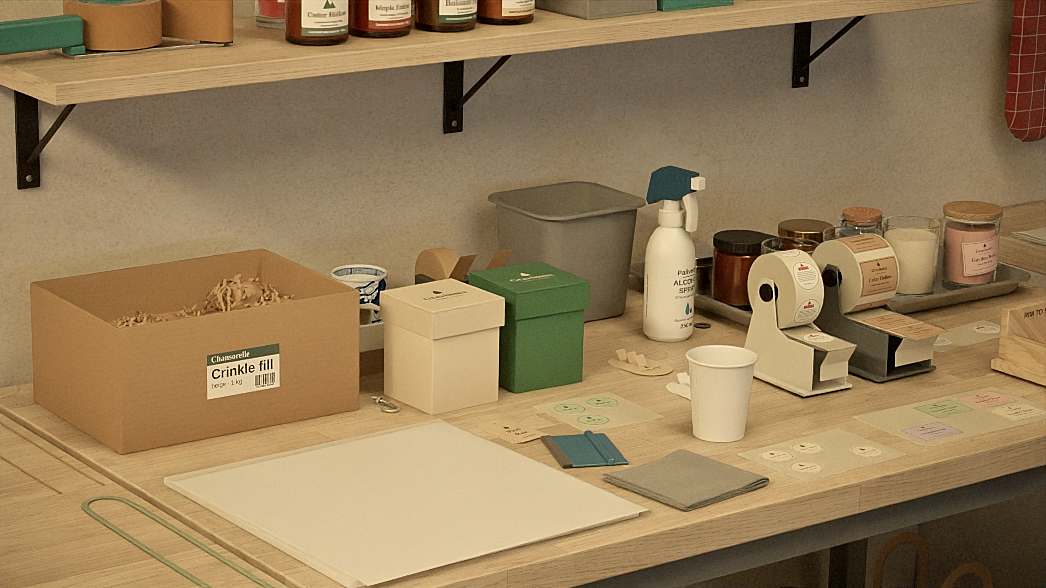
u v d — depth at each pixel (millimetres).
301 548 2547
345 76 3250
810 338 3079
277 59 2880
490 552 2548
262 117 3193
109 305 3020
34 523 2620
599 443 2869
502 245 3359
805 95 3714
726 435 2903
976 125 3934
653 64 3537
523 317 3034
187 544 2574
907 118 3844
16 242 3035
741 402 2897
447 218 3393
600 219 3310
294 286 3067
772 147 3699
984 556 3951
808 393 3063
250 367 2892
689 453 2836
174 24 2957
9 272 3039
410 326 2975
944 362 3214
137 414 2823
